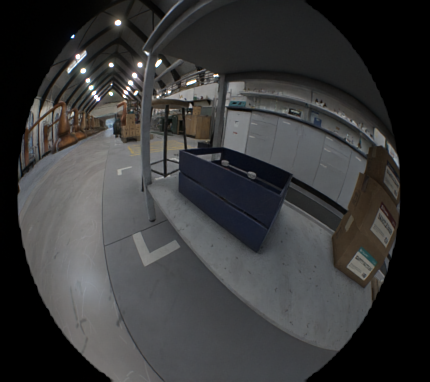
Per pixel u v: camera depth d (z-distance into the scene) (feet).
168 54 1.193
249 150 6.653
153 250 1.636
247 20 0.414
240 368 0.391
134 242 1.658
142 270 1.314
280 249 1.046
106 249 1.355
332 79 0.522
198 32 0.716
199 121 12.701
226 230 1.238
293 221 1.462
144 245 1.667
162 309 0.959
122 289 0.983
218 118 2.387
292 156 4.882
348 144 2.361
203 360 0.508
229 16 0.411
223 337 0.763
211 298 1.184
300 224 1.410
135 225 1.963
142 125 1.392
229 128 7.399
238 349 0.619
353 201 0.739
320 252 0.944
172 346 0.605
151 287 1.156
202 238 1.111
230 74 1.857
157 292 1.124
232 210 1.115
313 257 0.905
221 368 0.417
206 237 1.128
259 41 0.694
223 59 1.347
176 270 1.449
